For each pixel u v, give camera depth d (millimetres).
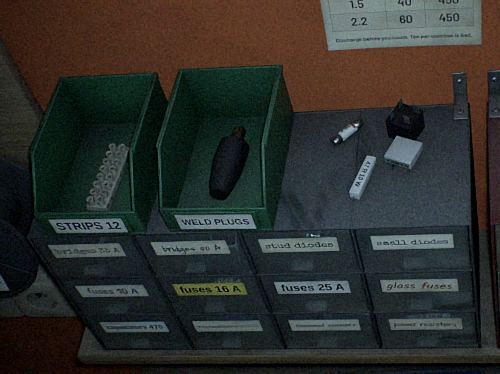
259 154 957
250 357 1082
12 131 1036
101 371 1534
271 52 946
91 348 1123
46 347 1487
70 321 1414
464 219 866
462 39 907
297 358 1073
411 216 879
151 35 943
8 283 1092
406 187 902
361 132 957
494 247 885
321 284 961
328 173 930
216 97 976
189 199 935
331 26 910
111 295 1016
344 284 957
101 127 1023
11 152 1065
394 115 928
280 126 927
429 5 879
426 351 1043
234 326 1044
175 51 957
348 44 925
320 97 990
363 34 914
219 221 889
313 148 955
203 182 946
